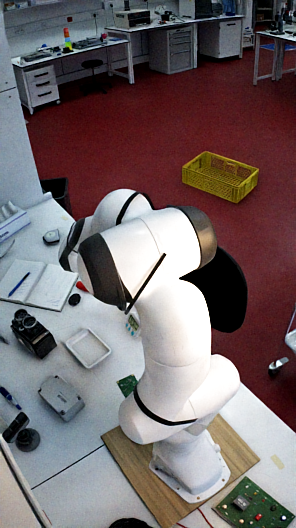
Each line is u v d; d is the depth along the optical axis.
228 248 2.861
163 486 0.860
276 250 2.815
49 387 1.044
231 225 3.066
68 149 4.262
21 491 0.345
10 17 4.843
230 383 0.694
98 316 1.310
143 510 0.822
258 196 3.360
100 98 5.531
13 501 0.288
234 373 0.705
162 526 0.780
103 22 5.768
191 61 6.419
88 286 0.536
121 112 5.027
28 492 0.350
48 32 5.328
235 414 1.011
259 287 2.548
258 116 4.753
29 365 1.165
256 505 0.793
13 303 1.369
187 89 5.648
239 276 1.307
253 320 2.343
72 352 1.175
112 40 5.539
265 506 0.789
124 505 0.833
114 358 1.178
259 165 3.777
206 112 4.891
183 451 0.787
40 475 0.894
